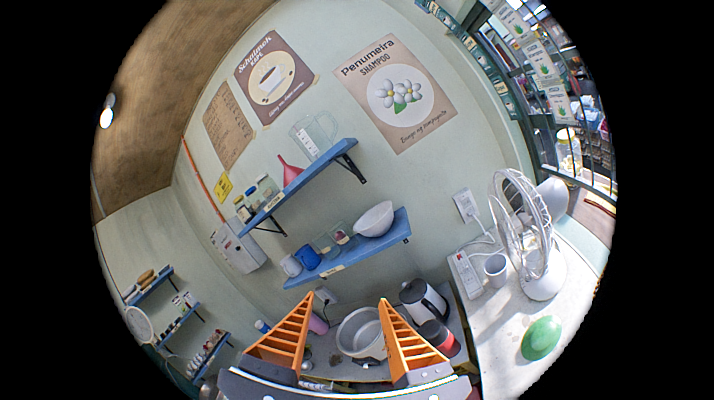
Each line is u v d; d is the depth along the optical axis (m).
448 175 0.563
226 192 0.781
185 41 0.258
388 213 0.500
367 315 0.675
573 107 0.511
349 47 0.488
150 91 0.271
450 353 0.313
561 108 0.101
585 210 0.156
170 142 0.666
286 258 0.729
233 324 0.855
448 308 0.528
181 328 0.442
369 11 0.419
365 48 0.480
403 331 0.105
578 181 0.153
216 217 0.868
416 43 0.440
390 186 0.616
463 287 0.453
